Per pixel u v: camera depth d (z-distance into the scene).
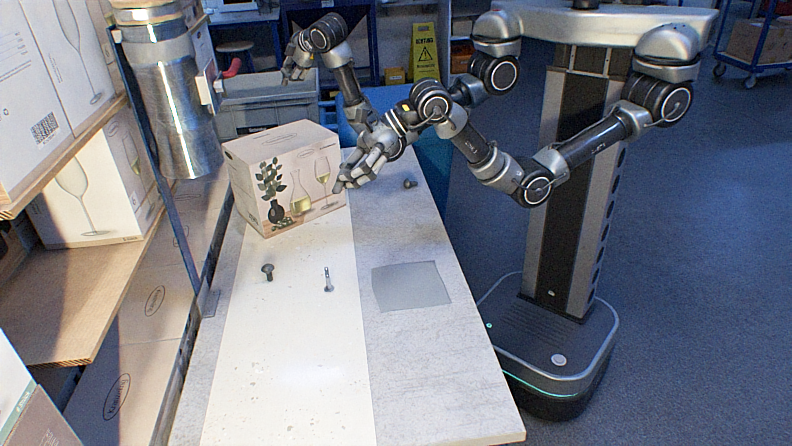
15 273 0.848
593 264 1.676
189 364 0.985
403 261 1.225
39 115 0.628
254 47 4.939
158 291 1.176
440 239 1.294
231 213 1.470
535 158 1.183
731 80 4.644
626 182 3.160
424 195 1.490
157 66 0.795
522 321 1.839
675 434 1.696
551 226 1.715
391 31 5.001
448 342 0.993
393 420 0.851
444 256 1.232
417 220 1.377
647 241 2.626
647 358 1.978
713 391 1.829
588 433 1.721
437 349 0.979
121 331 1.068
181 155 0.879
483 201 3.070
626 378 1.904
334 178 1.397
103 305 0.763
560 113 1.511
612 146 1.452
